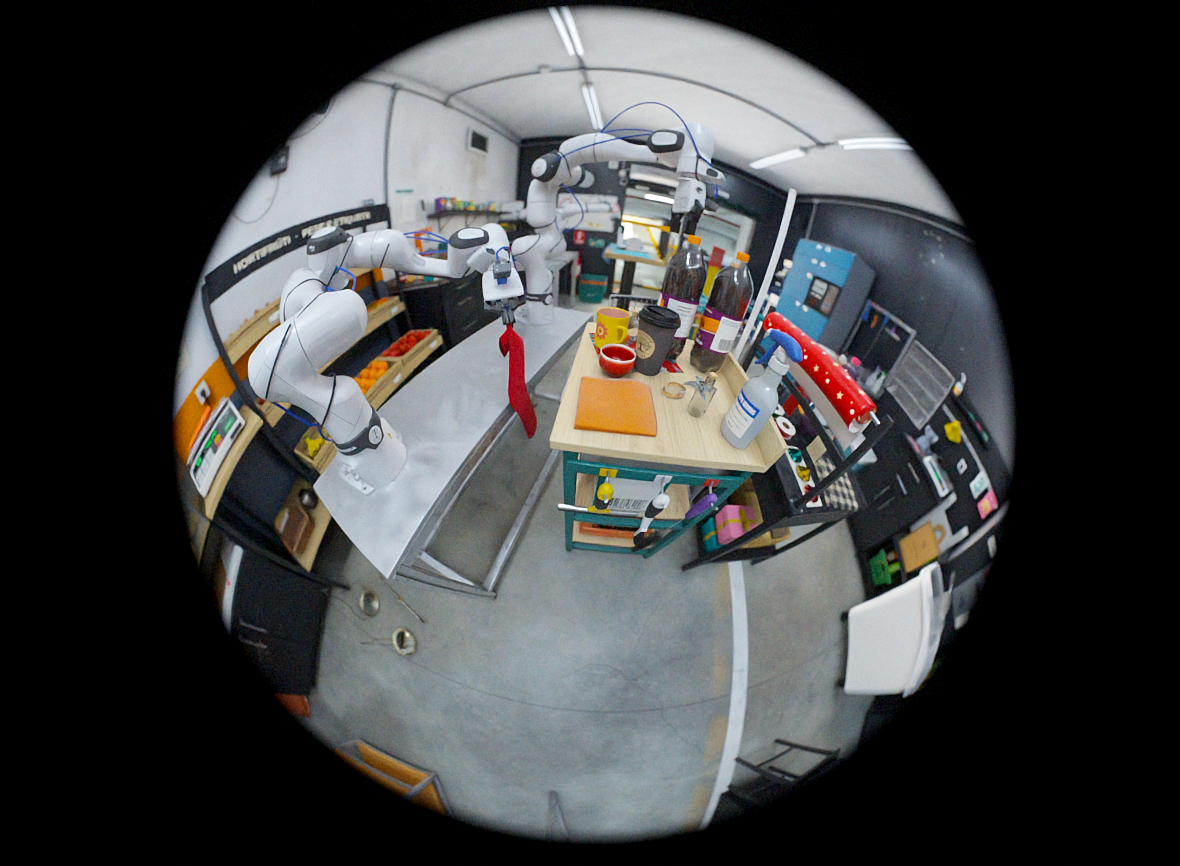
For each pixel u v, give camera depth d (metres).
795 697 0.330
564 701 0.504
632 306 3.559
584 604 0.843
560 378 1.943
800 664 0.483
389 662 0.415
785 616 0.727
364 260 0.306
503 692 0.493
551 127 1.379
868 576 0.675
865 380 1.158
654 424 0.428
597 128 1.423
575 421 0.407
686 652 0.678
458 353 0.751
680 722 0.406
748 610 0.794
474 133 0.943
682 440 0.414
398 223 0.940
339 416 0.250
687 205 0.393
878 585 0.585
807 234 1.671
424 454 0.449
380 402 0.894
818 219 1.371
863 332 1.246
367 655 0.381
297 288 0.137
